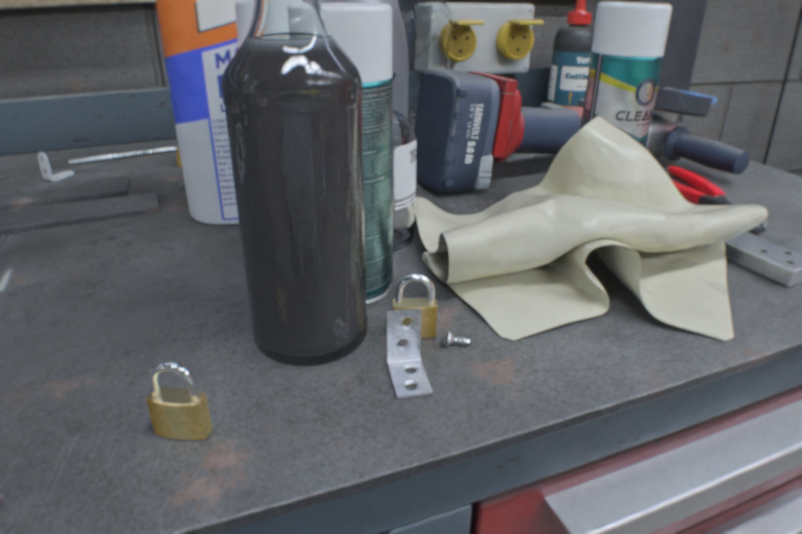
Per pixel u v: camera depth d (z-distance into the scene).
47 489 0.240
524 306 0.369
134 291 0.398
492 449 0.273
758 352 0.335
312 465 0.256
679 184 0.581
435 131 0.559
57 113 0.718
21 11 0.676
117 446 0.264
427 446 0.267
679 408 0.344
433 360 0.328
